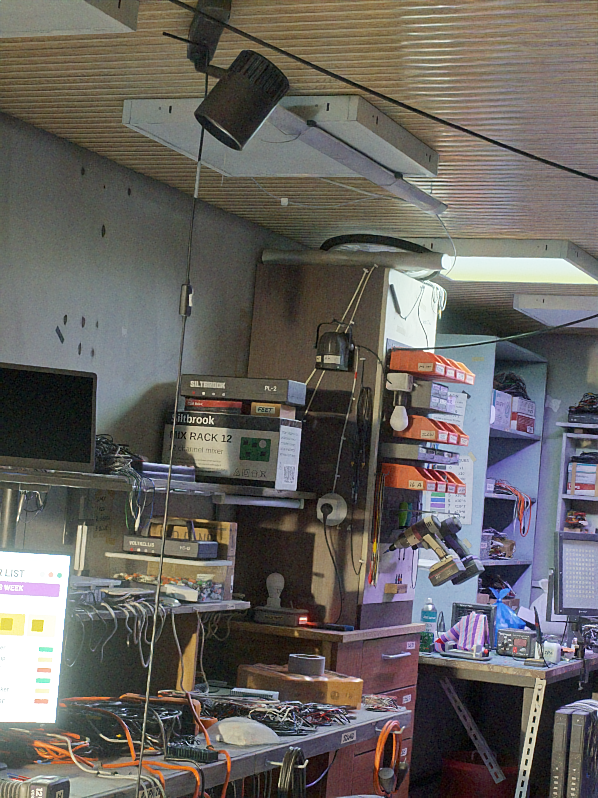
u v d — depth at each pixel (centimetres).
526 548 786.9
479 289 675.1
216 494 472.8
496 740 811.6
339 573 537.1
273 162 421.9
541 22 302.2
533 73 337.3
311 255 553.2
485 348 709.8
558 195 462.6
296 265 553.0
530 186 453.8
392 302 543.6
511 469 793.3
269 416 488.1
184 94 380.7
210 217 525.9
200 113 295.7
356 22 311.4
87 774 345.2
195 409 499.2
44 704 339.1
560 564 615.8
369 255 545.7
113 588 421.6
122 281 475.8
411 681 578.2
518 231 527.5
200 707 407.0
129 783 339.0
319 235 570.7
